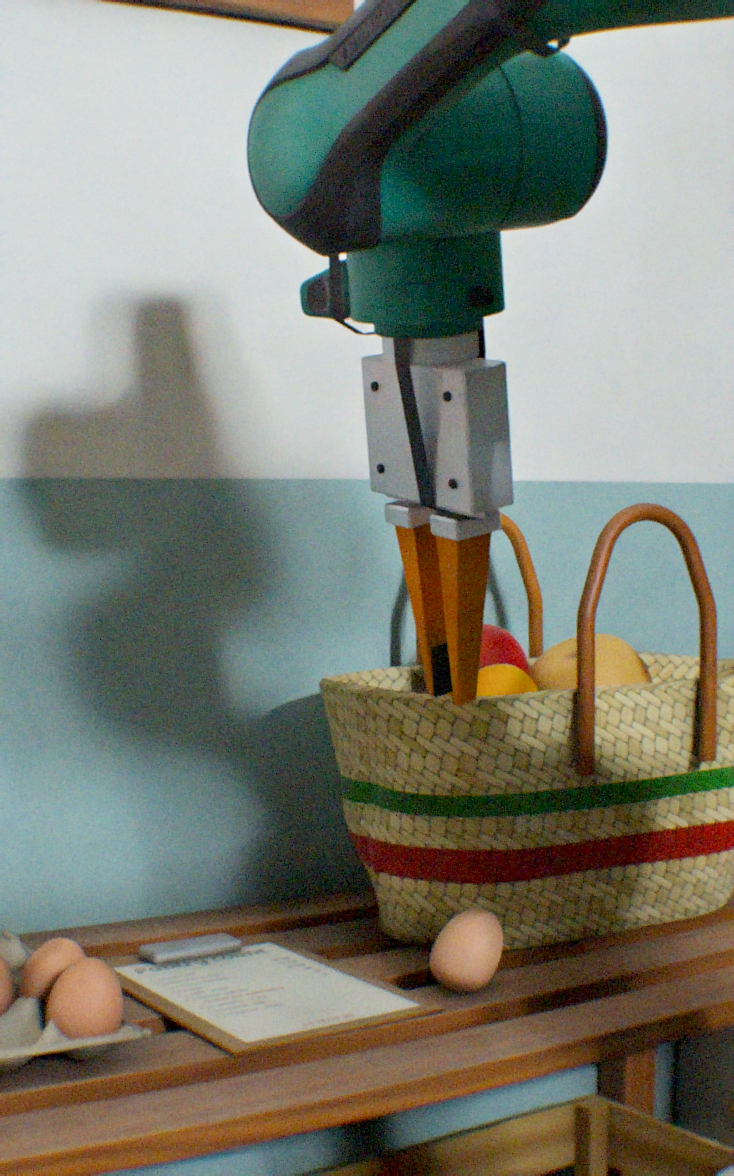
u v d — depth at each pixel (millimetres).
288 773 1252
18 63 1119
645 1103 1408
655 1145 1280
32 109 1126
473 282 836
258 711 1237
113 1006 838
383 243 748
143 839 1186
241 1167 1233
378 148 673
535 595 1299
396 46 635
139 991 973
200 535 1207
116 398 1169
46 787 1143
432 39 614
